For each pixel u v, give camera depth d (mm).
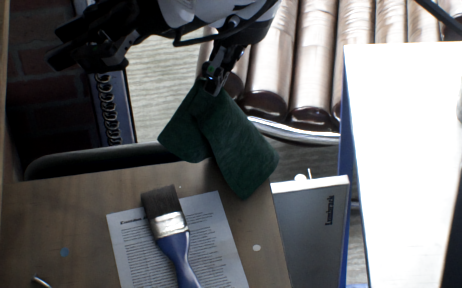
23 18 1771
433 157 1490
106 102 1791
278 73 2432
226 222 1411
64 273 1364
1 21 1019
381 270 1349
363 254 2483
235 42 1236
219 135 1363
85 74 1905
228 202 1438
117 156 1655
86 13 946
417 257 1361
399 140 1518
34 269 1372
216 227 1406
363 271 2446
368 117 1557
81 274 1361
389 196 1441
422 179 1460
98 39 908
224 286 1333
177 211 1410
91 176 1489
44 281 1356
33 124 1959
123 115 2013
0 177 877
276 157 1473
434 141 1513
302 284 1821
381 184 1458
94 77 1755
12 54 1827
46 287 1345
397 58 1651
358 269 2451
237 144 1403
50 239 1408
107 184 1476
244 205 1433
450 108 1561
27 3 1749
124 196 1457
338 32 2592
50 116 1949
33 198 1464
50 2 1754
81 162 1658
